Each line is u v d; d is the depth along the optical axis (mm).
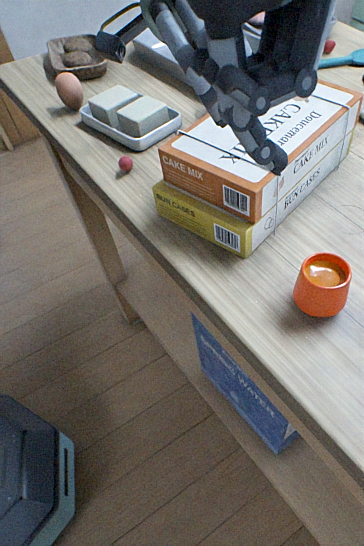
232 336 471
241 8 209
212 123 520
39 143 2134
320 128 517
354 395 416
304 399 413
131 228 579
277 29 259
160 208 548
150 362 1416
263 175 462
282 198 517
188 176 492
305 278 422
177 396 1346
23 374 1382
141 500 1165
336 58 804
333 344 450
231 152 481
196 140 498
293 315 471
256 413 928
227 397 1068
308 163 527
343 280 436
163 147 489
